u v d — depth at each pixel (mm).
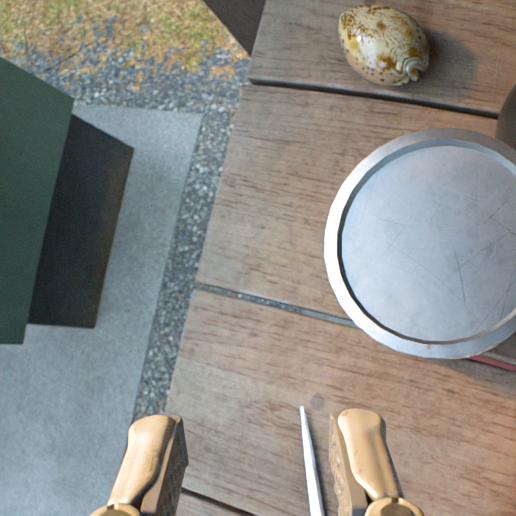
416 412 398
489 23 343
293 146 405
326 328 414
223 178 428
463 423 387
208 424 458
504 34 341
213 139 1313
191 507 472
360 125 386
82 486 1565
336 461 138
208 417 457
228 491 458
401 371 398
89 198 1303
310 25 388
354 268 288
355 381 411
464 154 261
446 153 264
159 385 1445
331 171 398
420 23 360
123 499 128
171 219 1373
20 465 1639
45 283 1270
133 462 138
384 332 283
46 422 1584
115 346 1473
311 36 389
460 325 272
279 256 420
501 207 258
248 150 418
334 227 285
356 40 345
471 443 387
